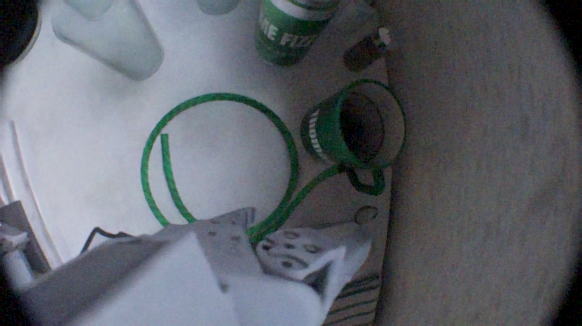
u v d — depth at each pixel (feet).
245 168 0.720
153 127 0.611
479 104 0.460
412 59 0.710
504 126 0.390
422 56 0.654
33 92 0.427
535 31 0.255
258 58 0.697
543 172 0.293
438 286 0.605
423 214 0.727
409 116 0.786
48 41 0.421
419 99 0.715
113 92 0.548
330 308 0.798
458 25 0.464
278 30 0.454
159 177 0.632
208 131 0.672
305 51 0.592
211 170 0.686
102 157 0.556
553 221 0.264
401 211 0.864
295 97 0.750
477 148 0.485
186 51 0.616
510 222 0.375
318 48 0.760
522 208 0.344
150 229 0.630
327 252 0.174
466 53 0.466
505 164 0.395
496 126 0.414
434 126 0.657
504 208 0.396
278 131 0.743
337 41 0.782
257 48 0.616
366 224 0.893
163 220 0.619
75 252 0.528
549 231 0.271
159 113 0.613
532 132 0.315
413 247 0.770
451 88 0.555
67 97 0.484
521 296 0.308
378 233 0.922
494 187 0.430
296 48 0.539
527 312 0.281
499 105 0.396
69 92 0.485
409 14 0.659
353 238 0.303
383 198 0.910
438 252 0.632
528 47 0.283
